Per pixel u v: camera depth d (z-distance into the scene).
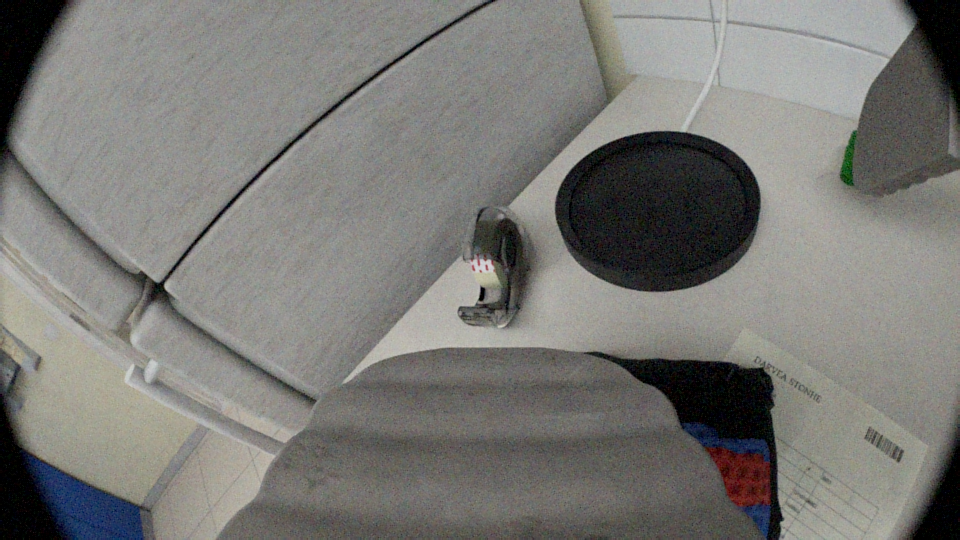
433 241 0.393
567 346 0.271
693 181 0.294
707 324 0.235
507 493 0.059
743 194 0.266
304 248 0.302
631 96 0.437
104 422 1.264
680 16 0.348
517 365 0.108
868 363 0.161
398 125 0.316
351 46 0.258
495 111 0.379
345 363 0.375
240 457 1.527
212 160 0.224
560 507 0.056
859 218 0.215
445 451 0.071
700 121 0.359
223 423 0.333
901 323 0.158
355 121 0.289
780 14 0.254
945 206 0.168
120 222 0.188
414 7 0.275
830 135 0.272
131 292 0.209
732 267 0.250
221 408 1.816
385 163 0.323
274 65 0.227
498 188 0.424
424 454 0.070
